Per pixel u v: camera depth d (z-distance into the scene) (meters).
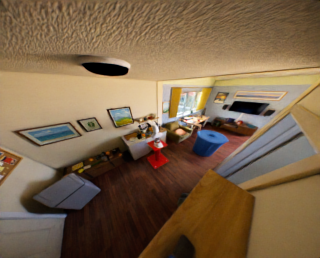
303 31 0.227
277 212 0.238
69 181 1.123
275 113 2.724
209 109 4.213
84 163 1.689
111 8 0.162
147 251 0.229
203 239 0.247
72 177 1.156
